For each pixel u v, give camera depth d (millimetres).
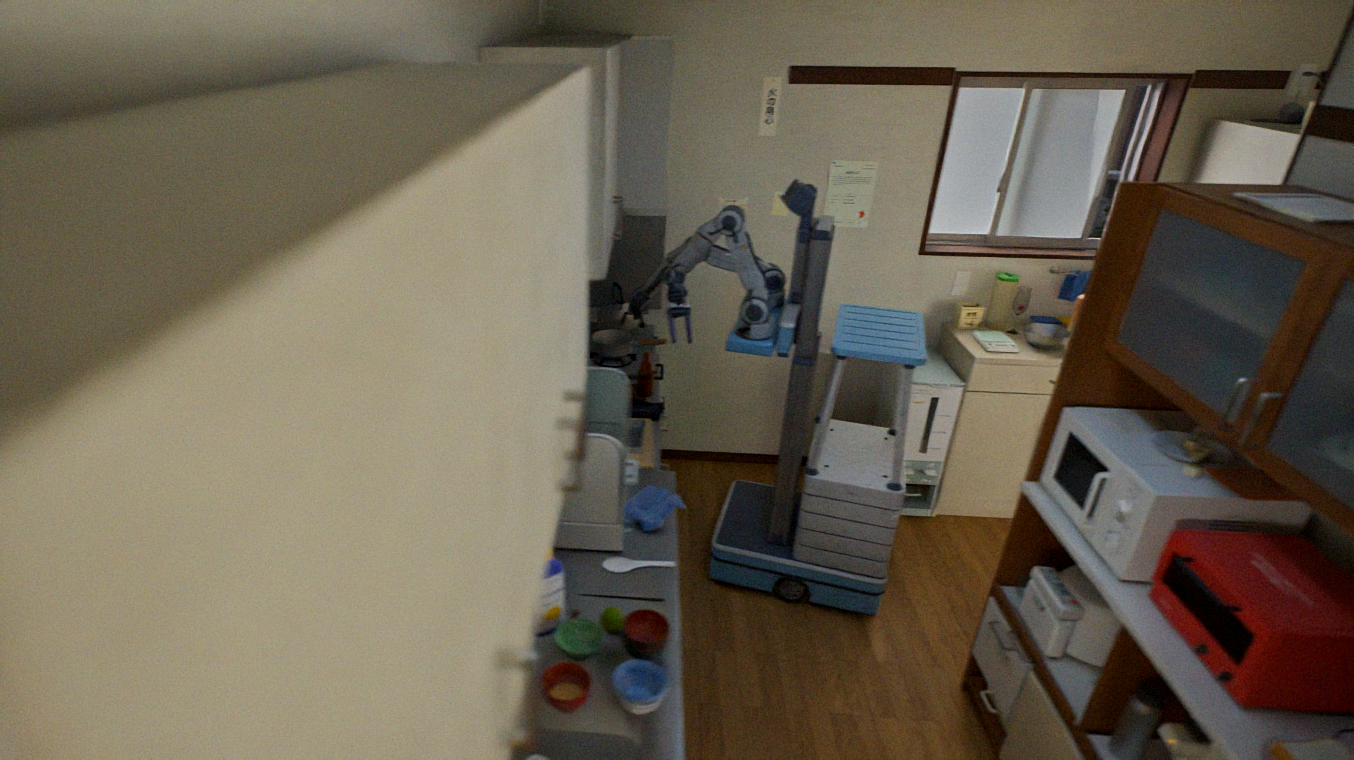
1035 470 2342
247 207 335
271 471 252
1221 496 1800
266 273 250
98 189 368
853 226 3557
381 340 351
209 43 824
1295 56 3092
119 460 178
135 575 186
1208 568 1662
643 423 2824
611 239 2566
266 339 245
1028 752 2251
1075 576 2253
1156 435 2021
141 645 190
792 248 3632
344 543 318
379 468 357
